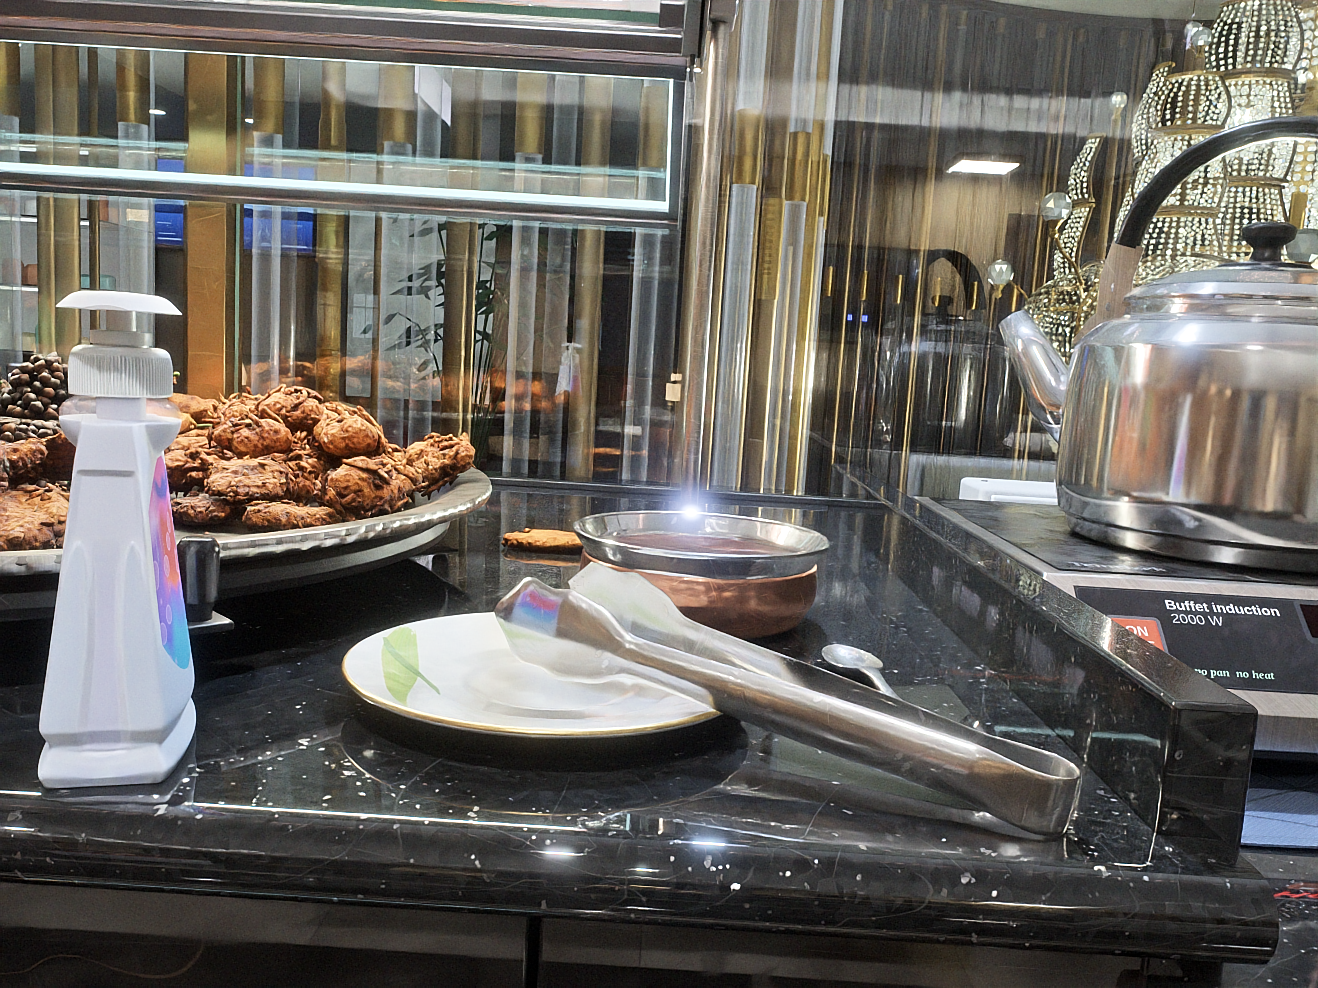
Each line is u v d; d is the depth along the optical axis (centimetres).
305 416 72.8
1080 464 71.5
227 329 115.3
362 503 58.9
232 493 58.7
